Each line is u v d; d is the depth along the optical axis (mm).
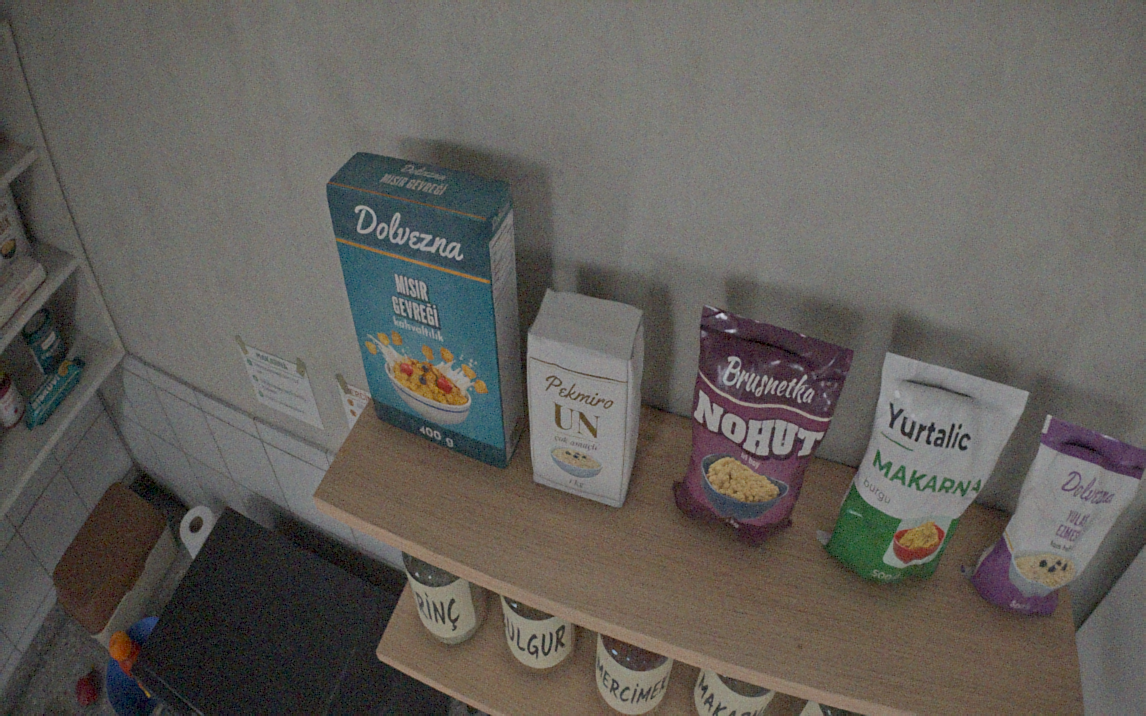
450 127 661
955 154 489
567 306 605
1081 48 393
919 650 567
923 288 569
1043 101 430
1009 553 543
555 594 618
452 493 693
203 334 1085
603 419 607
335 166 745
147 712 1259
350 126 704
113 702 1191
